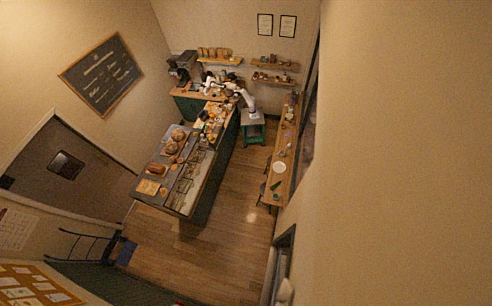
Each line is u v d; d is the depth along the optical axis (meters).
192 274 2.502
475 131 0.115
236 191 3.208
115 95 2.295
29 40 1.208
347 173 0.368
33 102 1.391
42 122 1.504
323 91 0.841
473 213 0.107
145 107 2.913
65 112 1.723
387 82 0.265
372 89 0.316
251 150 3.693
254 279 2.454
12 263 1.223
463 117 0.127
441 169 0.144
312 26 2.298
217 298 2.333
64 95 1.672
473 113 0.118
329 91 0.702
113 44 2.070
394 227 0.192
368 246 0.235
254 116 3.126
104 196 2.494
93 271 2.048
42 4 1.202
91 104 1.991
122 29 2.141
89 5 1.635
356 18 0.474
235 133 3.539
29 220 1.491
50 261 1.729
